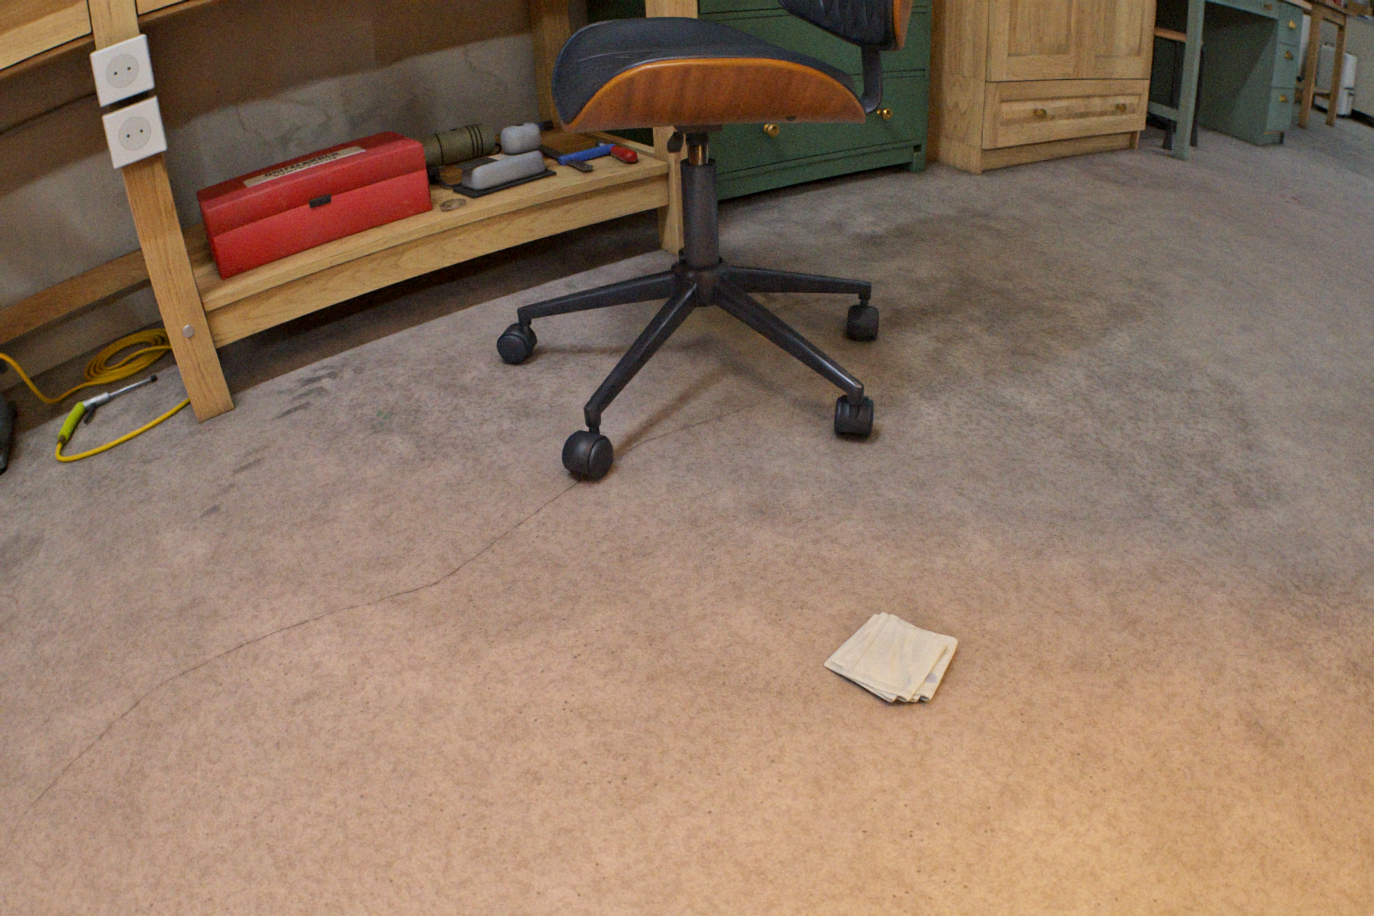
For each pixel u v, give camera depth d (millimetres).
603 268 1669
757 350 1365
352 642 890
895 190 2047
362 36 1629
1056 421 1178
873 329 1346
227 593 957
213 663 864
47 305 1428
